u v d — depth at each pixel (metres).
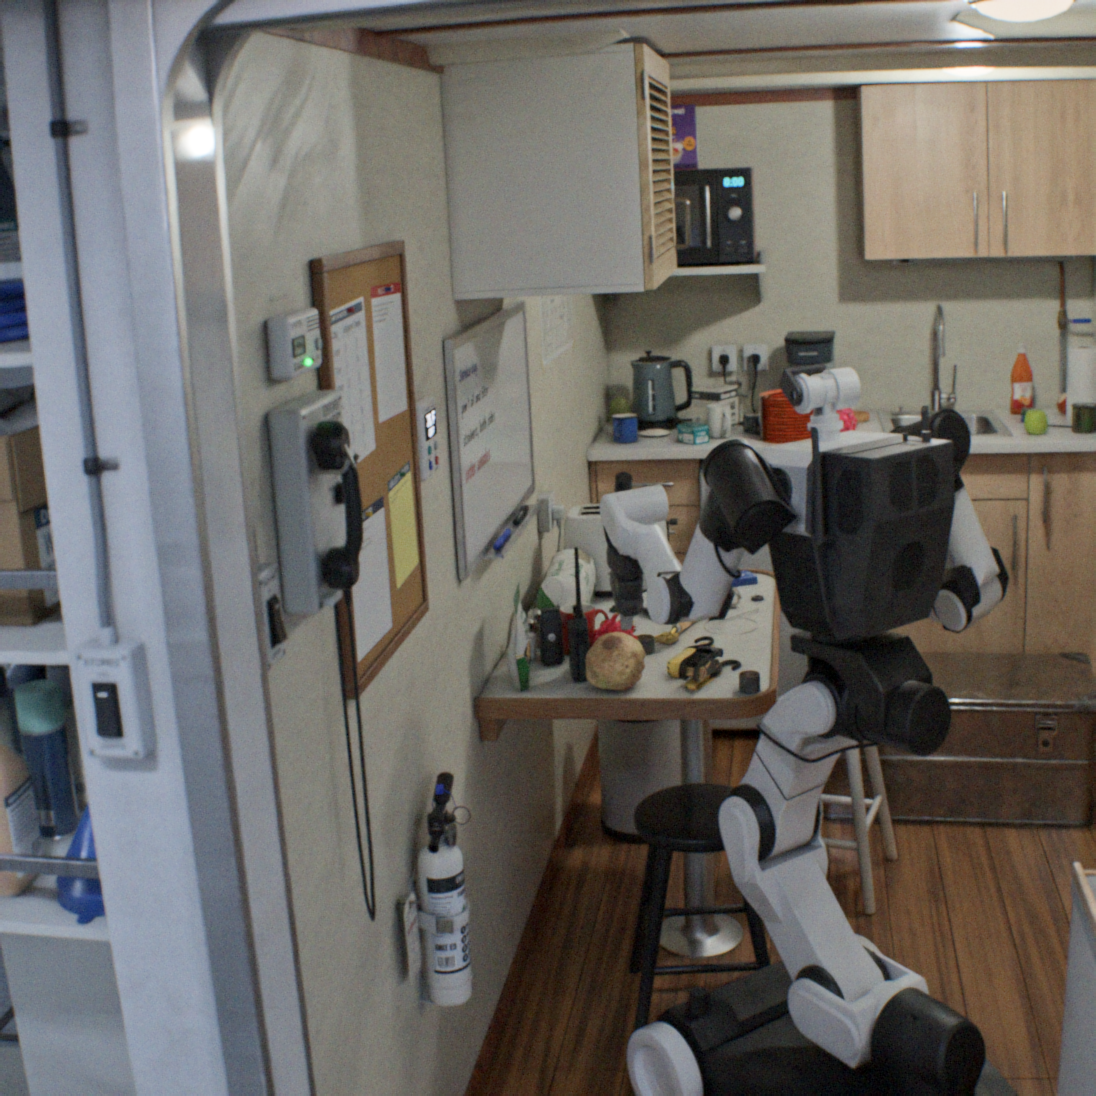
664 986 3.251
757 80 3.799
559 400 4.014
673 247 3.165
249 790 1.509
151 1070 1.579
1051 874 3.606
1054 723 3.813
